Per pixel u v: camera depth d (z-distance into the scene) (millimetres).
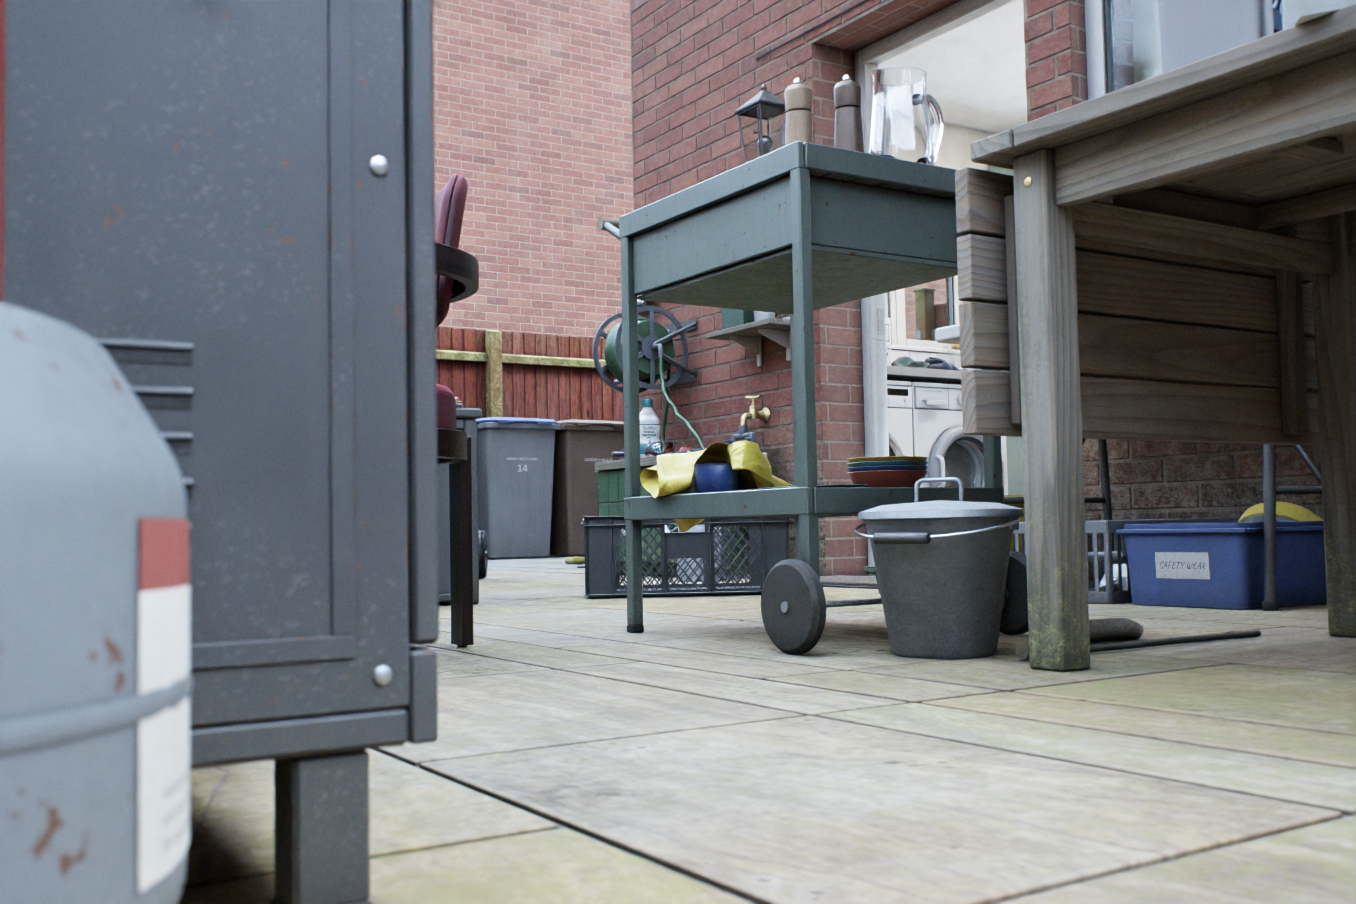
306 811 651
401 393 685
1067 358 1750
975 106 6645
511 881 745
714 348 5584
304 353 658
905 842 822
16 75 593
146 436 408
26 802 334
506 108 11784
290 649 645
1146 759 1088
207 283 634
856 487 2096
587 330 12116
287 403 652
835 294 2522
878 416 5041
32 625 338
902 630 1943
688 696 1552
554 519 9637
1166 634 2249
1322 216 2047
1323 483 2159
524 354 10362
